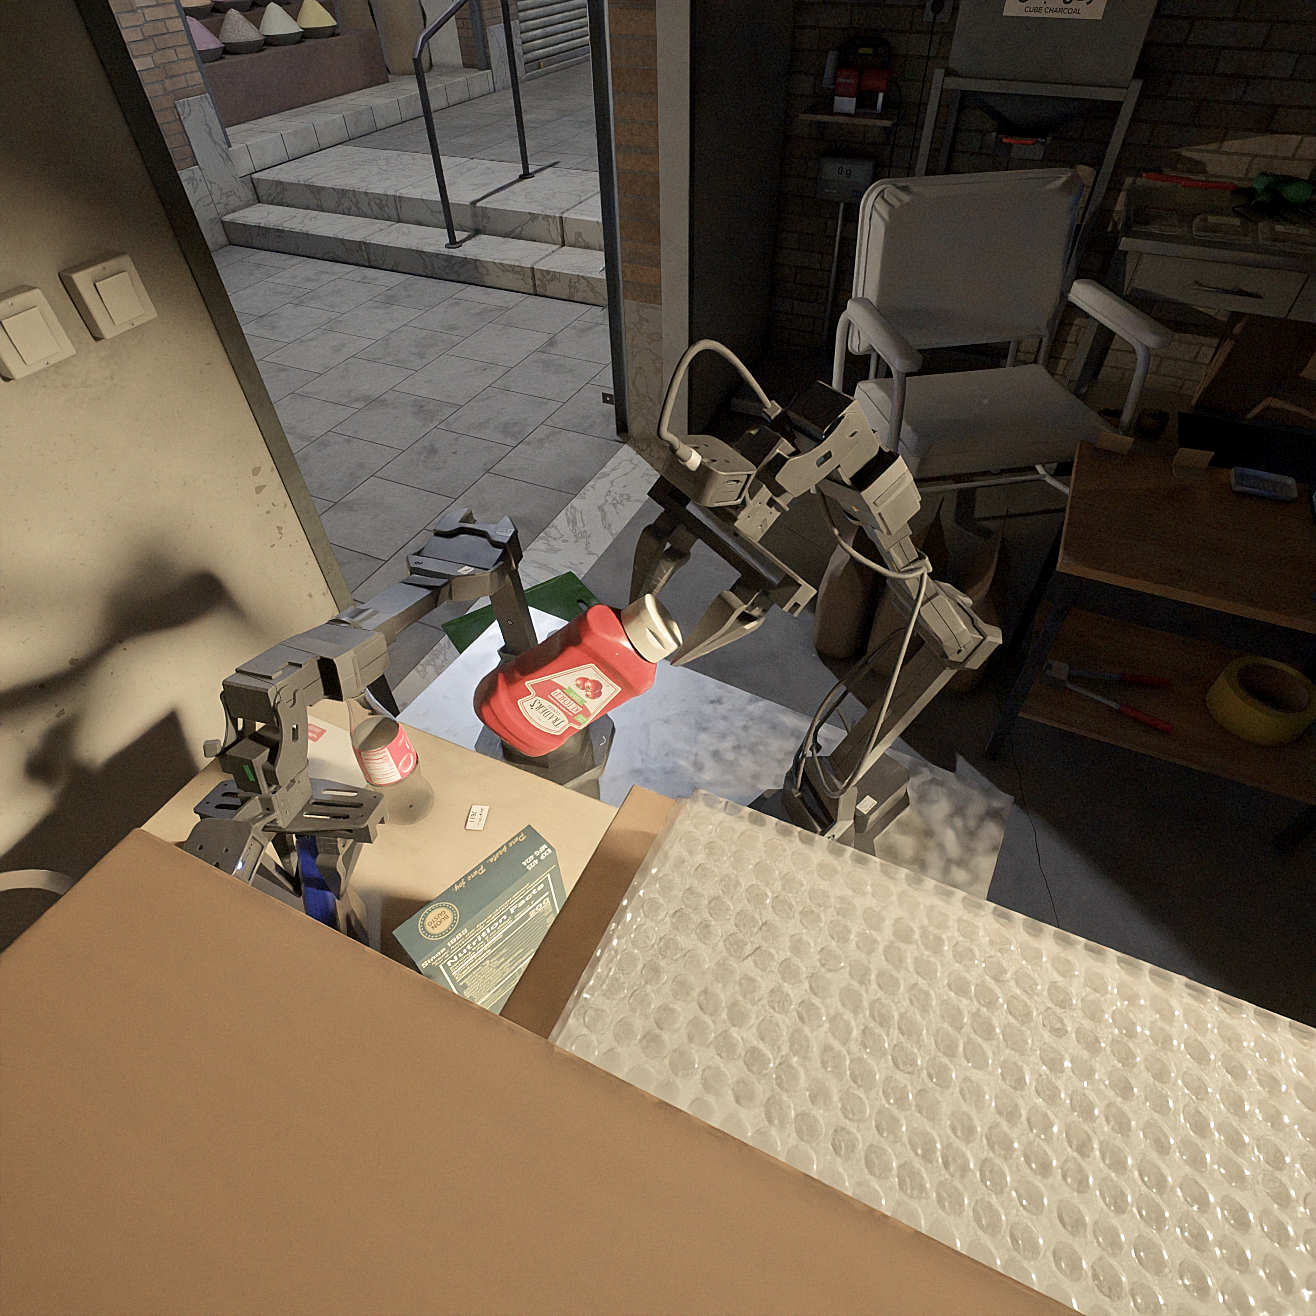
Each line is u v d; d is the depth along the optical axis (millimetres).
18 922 1098
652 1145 90
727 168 2587
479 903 599
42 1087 95
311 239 4576
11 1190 87
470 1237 84
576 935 314
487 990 673
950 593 797
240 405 1184
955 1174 253
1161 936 1625
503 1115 92
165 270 1021
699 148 2353
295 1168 89
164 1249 83
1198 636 2255
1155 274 2287
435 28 3713
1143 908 1669
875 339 2049
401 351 3714
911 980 298
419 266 4375
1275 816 1824
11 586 963
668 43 2127
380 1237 84
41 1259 83
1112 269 2769
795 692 2128
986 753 1946
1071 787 1893
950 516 2692
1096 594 2392
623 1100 93
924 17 2551
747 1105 269
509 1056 97
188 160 4508
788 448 537
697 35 2135
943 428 2152
